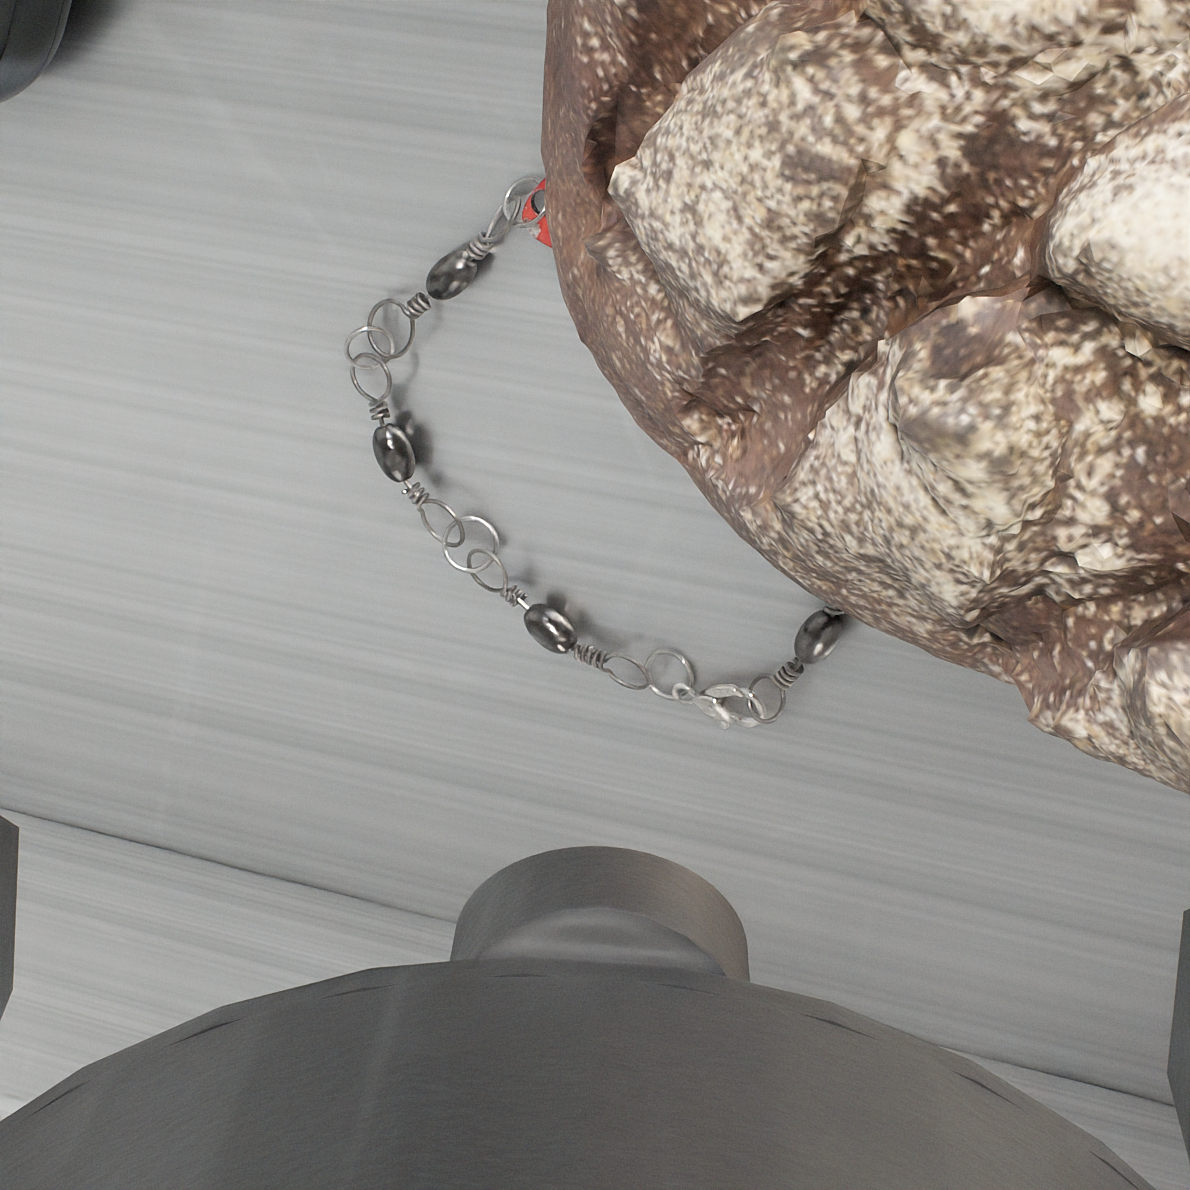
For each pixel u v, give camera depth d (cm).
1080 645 25.7
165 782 43.3
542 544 39.2
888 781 38.2
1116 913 37.4
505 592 39.4
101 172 40.2
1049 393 24.2
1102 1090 38.1
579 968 10.4
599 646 39.4
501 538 39.5
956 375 24.2
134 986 40.4
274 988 40.3
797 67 24.3
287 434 40.4
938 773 37.9
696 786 39.5
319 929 41.6
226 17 38.6
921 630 26.8
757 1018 10.1
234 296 40.0
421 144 38.0
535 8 36.7
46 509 42.6
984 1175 9.4
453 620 40.2
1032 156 24.4
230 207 39.5
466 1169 8.6
